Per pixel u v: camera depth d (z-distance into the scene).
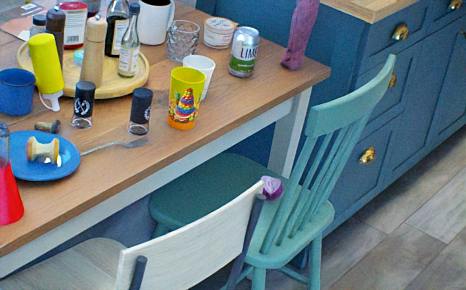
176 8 2.899
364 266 3.217
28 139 2.105
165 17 2.616
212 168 2.712
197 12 2.898
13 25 2.609
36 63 2.171
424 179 3.779
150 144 2.197
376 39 2.814
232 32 2.695
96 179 2.039
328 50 2.820
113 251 2.322
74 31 2.456
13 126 2.167
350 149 2.493
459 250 3.389
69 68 2.393
